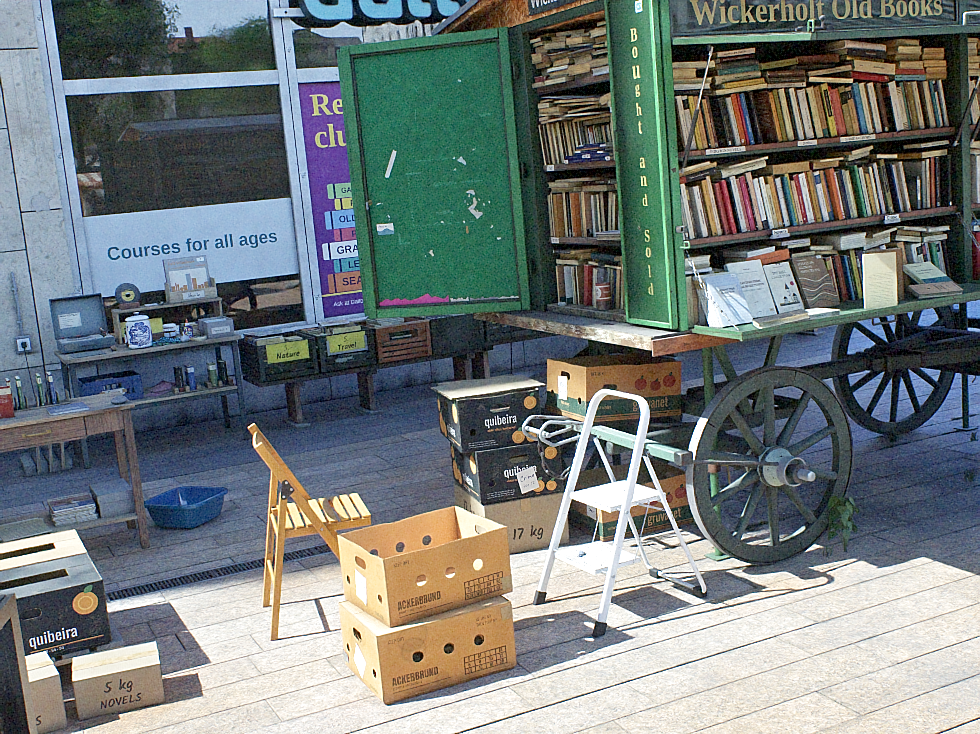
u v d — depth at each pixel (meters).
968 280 5.373
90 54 12.475
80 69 12.450
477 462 5.504
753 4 4.717
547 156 5.601
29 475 8.132
